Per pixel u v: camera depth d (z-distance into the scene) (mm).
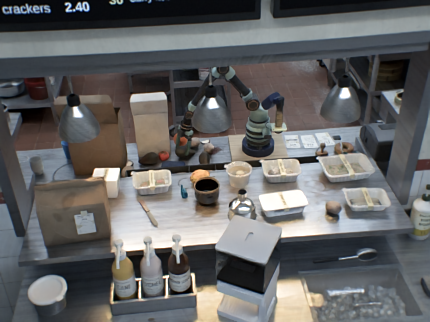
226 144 3110
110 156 2843
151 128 2924
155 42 1920
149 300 2133
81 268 2370
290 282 2272
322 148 2964
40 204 2165
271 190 2518
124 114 5195
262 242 1942
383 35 1987
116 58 1939
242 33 1931
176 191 2530
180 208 2432
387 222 2327
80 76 5850
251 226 2010
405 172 2359
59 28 1798
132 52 1932
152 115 2887
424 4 1871
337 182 2554
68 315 2174
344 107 2161
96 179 2206
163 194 2515
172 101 4618
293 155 3004
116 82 5725
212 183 2471
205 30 1912
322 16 1925
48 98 4973
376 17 1948
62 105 2572
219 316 2143
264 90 5504
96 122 2161
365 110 4736
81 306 2206
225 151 3053
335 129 3205
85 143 2791
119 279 2078
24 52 1901
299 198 2380
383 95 2581
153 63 1991
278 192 2416
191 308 2178
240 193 2336
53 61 1926
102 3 1763
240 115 5124
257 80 5683
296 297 2209
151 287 2117
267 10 1893
